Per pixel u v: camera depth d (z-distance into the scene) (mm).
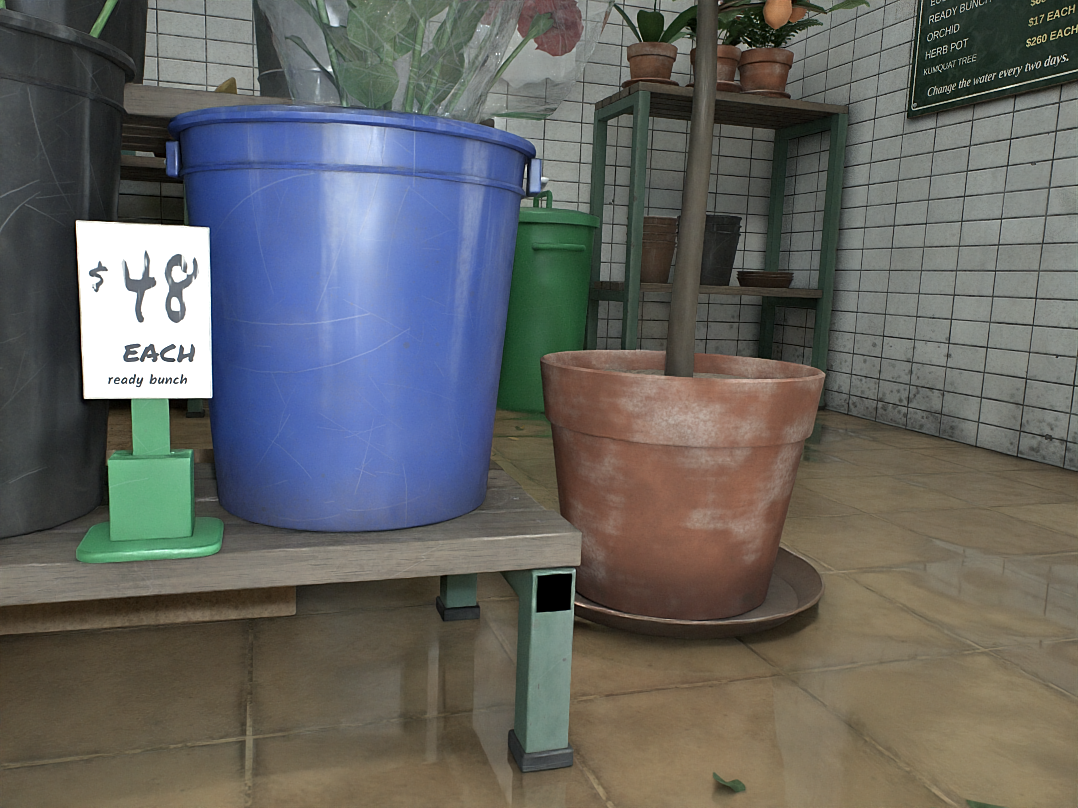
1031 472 1500
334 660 672
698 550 749
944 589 888
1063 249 1542
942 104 1795
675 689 646
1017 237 1635
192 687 620
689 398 706
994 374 1688
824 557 978
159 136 732
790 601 829
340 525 500
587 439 763
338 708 599
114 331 440
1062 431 1546
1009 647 748
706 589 761
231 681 631
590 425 749
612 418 733
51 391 471
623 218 2282
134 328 442
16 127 432
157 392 452
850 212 2095
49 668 640
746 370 927
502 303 545
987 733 599
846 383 2113
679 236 818
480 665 673
